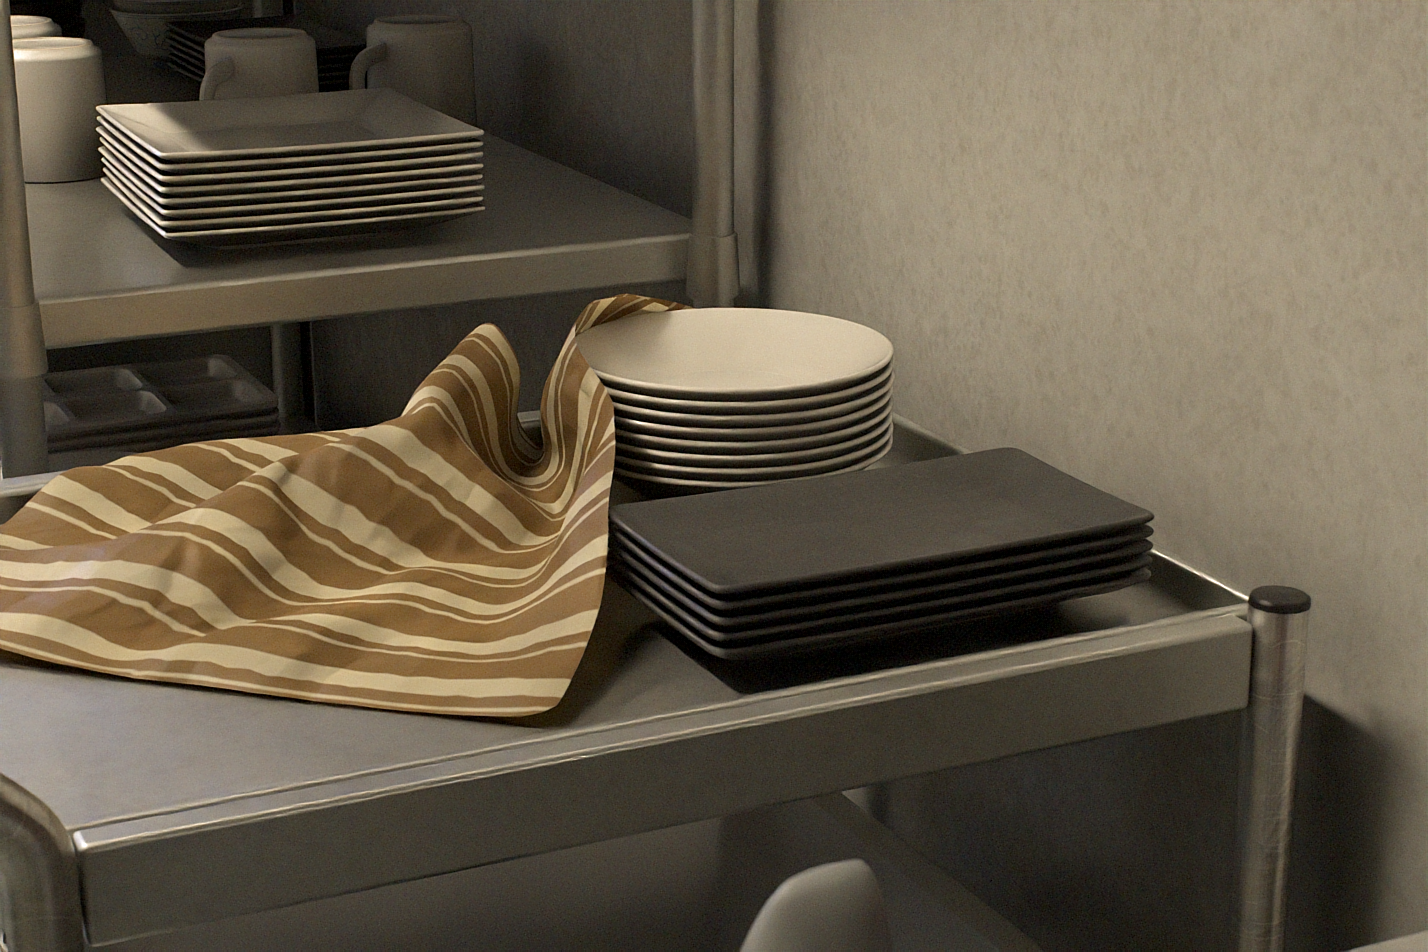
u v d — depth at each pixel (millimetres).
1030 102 1227
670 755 907
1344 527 1049
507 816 884
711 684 994
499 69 1893
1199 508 1142
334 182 1431
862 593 1019
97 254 1443
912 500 1113
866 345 1237
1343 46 1010
